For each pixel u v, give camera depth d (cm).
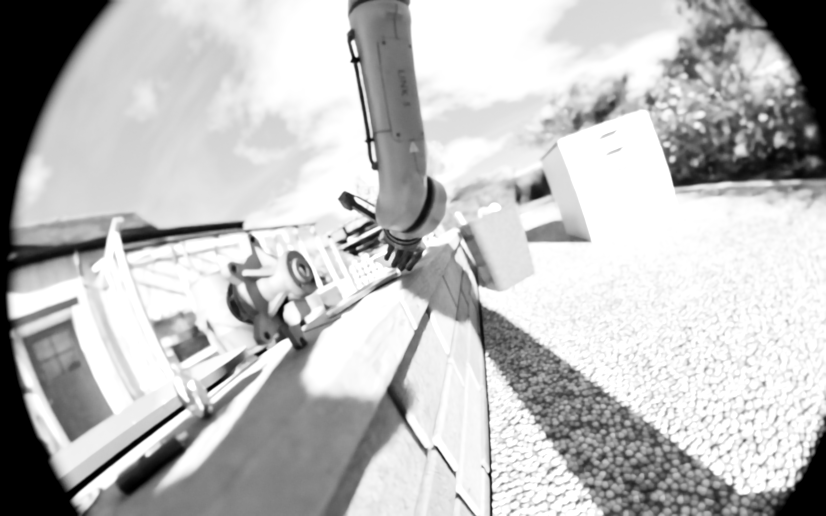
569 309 89.8
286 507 7.9
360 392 17.0
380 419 21.6
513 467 40.9
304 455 10.4
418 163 24.1
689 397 31.5
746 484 11.7
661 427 30.7
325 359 17.8
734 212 75.7
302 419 11.4
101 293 169.5
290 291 23.2
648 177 126.4
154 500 5.1
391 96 20.0
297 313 23.6
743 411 20.6
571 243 175.0
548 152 165.5
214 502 5.5
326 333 27.5
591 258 127.4
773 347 23.1
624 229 141.4
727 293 44.6
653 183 126.3
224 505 5.6
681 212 116.9
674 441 26.7
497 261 139.7
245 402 14.9
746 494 10.6
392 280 50.5
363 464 16.8
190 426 13.5
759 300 33.8
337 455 12.3
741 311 36.6
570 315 85.5
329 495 10.3
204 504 5.2
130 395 167.6
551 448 40.9
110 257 120.2
